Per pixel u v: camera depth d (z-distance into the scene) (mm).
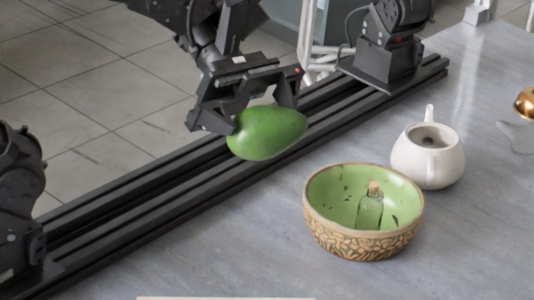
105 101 3376
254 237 1654
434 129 1909
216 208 1704
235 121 1340
